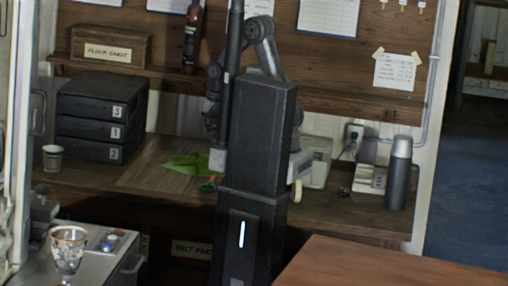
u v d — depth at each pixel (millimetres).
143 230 4649
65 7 5127
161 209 4551
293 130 4301
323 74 5050
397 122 5059
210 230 4546
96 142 4741
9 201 3031
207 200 4510
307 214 4481
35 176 4560
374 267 2633
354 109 5070
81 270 3130
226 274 4301
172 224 4561
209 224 4541
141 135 5028
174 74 5015
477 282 2613
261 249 4226
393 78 5013
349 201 4654
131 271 3217
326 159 4711
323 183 4718
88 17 5124
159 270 4810
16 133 3059
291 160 4238
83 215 4742
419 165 5105
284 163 4185
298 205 4558
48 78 5252
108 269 3153
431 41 4956
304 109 5098
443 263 2693
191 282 4736
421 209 5152
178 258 4895
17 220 3065
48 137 5319
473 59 9480
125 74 5165
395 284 2560
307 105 5092
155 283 4694
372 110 5060
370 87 5037
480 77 8993
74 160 4769
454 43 9469
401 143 4538
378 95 5034
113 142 4977
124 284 3290
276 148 4138
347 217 4493
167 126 5237
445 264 2688
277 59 4301
